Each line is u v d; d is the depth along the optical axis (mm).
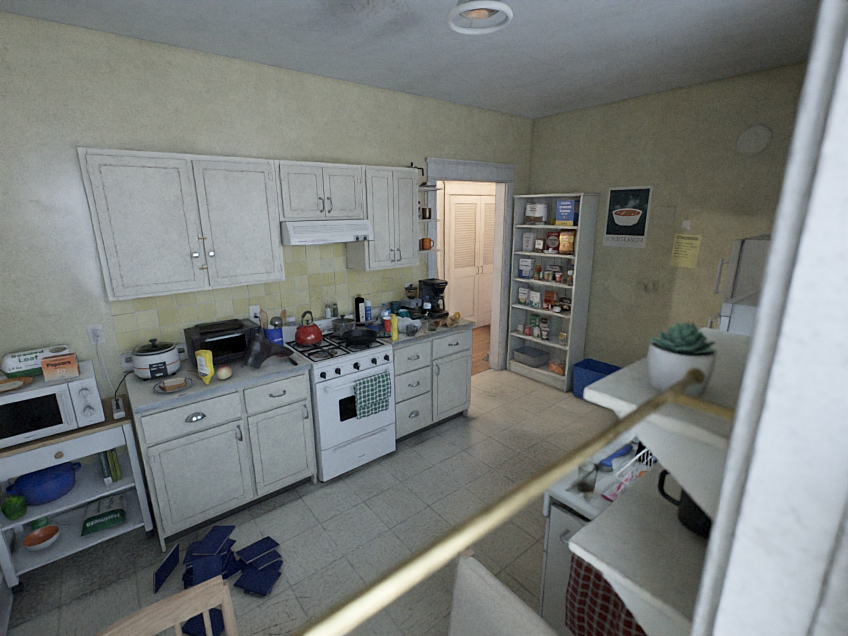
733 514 376
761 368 341
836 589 311
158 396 2122
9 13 1911
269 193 2487
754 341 342
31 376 2072
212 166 2270
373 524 2462
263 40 2253
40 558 2084
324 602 1976
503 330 4663
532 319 4593
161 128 2353
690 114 3222
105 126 2200
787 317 311
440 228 5595
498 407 3889
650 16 2024
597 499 1349
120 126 2239
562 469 291
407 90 3233
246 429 2422
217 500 2375
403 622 1876
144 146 2321
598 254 4002
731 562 370
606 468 1472
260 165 2424
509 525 2442
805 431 314
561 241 4042
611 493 1376
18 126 1999
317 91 2864
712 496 522
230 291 2758
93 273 2288
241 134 2618
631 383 629
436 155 3617
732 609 376
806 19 2077
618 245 3832
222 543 2127
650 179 3526
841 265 284
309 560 2214
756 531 351
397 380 3057
